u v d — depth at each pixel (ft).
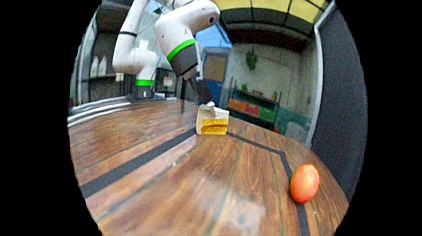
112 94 2.614
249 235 0.207
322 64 0.837
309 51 3.779
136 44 3.227
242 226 0.253
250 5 3.407
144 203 0.215
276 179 0.543
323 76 0.895
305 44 4.066
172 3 0.701
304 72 5.147
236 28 6.318
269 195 0.414
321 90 0.989
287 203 0.326
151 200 0.250
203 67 10.736
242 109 8.179
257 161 0.750
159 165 0.460
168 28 0.512
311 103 3.977
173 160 0.548
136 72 1.045
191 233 0.198
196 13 0.566
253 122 9.119
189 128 1.057
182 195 0.352
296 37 4.146
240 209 0.340
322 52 0.751
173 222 0.213
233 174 0.574
